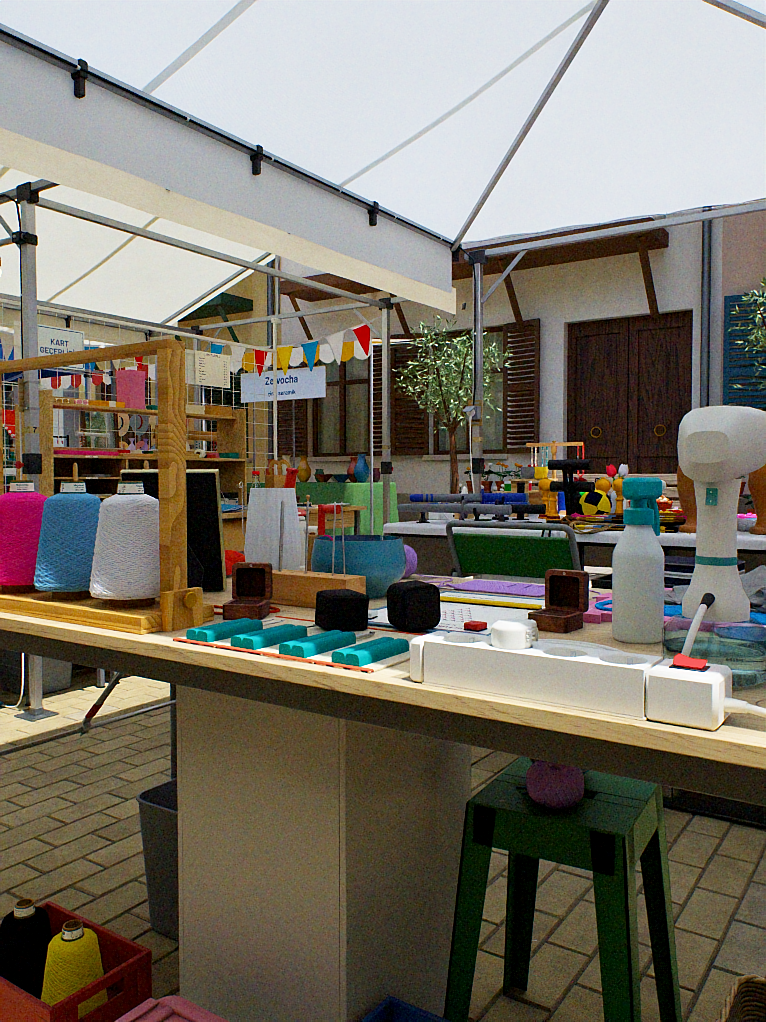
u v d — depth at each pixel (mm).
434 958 1385
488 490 8446
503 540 2639
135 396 4467
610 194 3545
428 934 1367
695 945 1657
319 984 1204
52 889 1883
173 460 1063
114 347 1109
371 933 1227
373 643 897
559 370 8229
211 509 1369
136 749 2847
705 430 762
